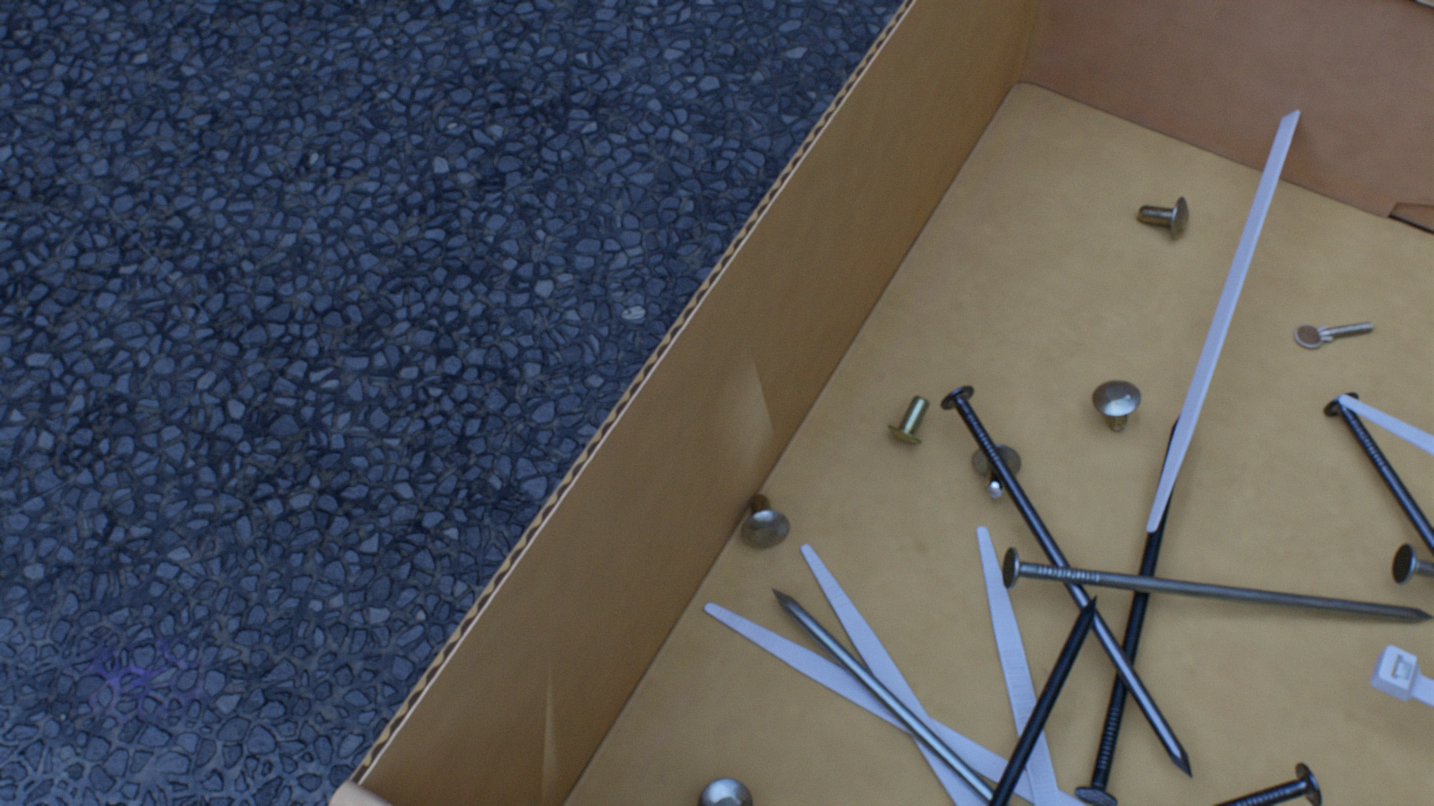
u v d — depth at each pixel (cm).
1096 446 47.8
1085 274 51.7
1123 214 53.2
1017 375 49.3
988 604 44.7
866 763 41.9
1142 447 47.7
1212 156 54.8
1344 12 47.3
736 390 38.9
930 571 45.3
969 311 50.8
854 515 46.4
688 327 32.7
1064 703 42.9
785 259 37.7
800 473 47.2
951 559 45.5
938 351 49.9
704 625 44.3
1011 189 53.9
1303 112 51.2
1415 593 44.8
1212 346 46.5
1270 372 49.4
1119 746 42.2
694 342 33.6
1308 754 42.0
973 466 47.4
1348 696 43.0
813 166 36.2
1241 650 43.8
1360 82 49.1
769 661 43.7
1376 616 43.8
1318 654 43.7
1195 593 43.2
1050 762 41.6
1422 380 49.2
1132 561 45.5
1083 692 43.1
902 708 41.8
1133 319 50.6
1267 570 45.3
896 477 47.1
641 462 33.9
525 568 29.8
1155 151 54.9
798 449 47.7
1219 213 53.2
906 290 51.3
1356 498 46.7
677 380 33.7
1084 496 46.7
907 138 44.4
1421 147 49.8
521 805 37.5
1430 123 48.9
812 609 44.6
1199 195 53.7
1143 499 46.7
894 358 49.7
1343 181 52.7
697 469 38.8
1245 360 49.6
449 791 31.6
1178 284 51.4
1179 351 49.8
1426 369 49.4
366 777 26.8
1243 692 43.1
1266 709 42.8
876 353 49.8
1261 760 41.9
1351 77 49.1
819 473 47.2
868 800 41.3
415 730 28.1
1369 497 46.7
